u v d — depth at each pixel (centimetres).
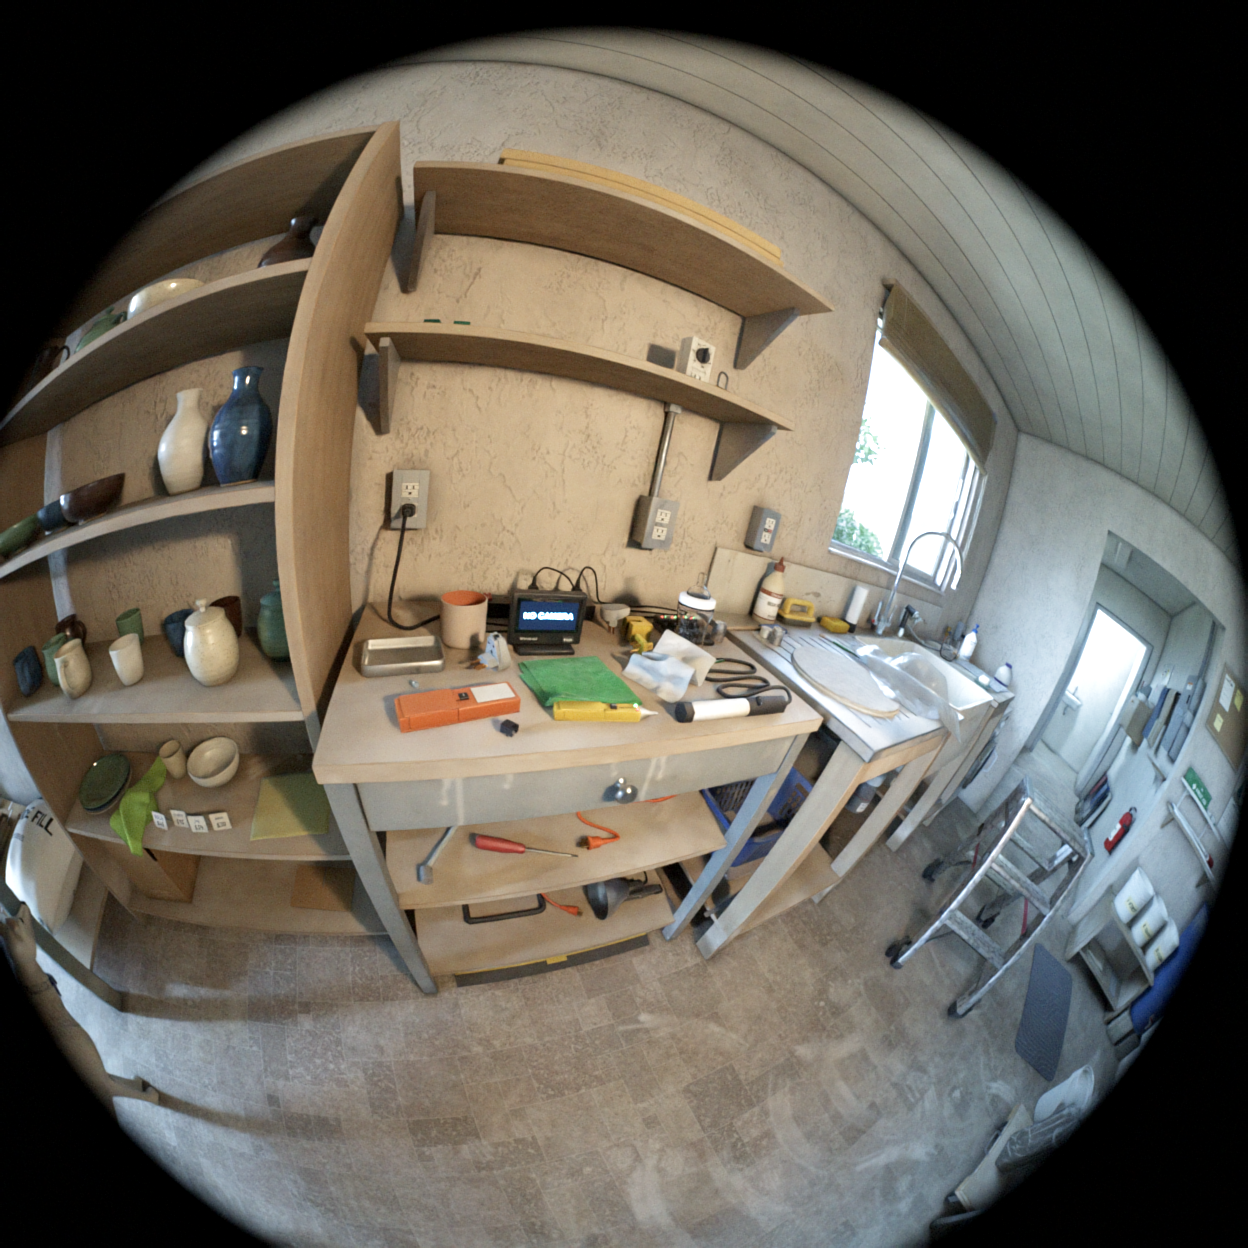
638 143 30.7
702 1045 80.2
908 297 63.0
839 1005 89.0
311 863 94.4
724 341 70.5
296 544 38.6
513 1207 31.7
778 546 108.3
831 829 165.2
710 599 72.7
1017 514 145.2
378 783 42.5
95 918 32.3
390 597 64.4
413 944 64.8
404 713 44.3
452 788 46.8
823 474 99.8
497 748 46.3
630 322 63.2
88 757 45.3
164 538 47.8
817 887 115.0
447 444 67.0
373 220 23.1
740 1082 69.0
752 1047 79.0
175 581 53.6
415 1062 63.3
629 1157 49.1
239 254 20.9
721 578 105.5
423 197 25.6
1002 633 170.1
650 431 79.1
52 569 26.9
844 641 116.2
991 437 109.9
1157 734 72.2
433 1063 64.6
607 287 57.1
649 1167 46.3
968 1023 68.0
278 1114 32.2
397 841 70.9
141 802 49.2
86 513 20.5
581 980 95.9
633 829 87.0
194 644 41.6
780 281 44.6
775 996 94.3
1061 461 100.9
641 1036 82.2
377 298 44.1
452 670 59.1
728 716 60.1
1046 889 119.5
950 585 162.5
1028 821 179.3
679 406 74.9
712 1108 62.2
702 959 106.2
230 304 19.0
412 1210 23.0
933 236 35.7
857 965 102.4
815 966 103.5
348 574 69.2
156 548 47.5
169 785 59.4
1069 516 107.8
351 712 45.7
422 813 47.3
